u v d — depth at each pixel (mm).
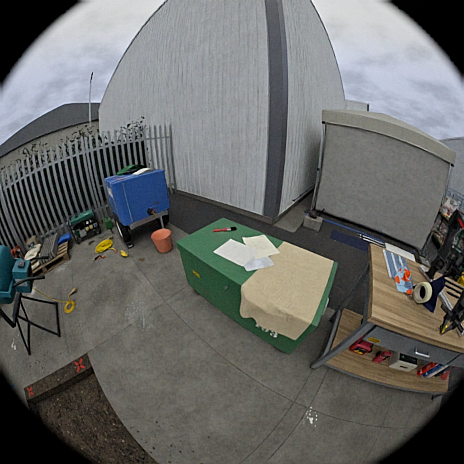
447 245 338
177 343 1077
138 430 336
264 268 1049
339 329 939
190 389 744
